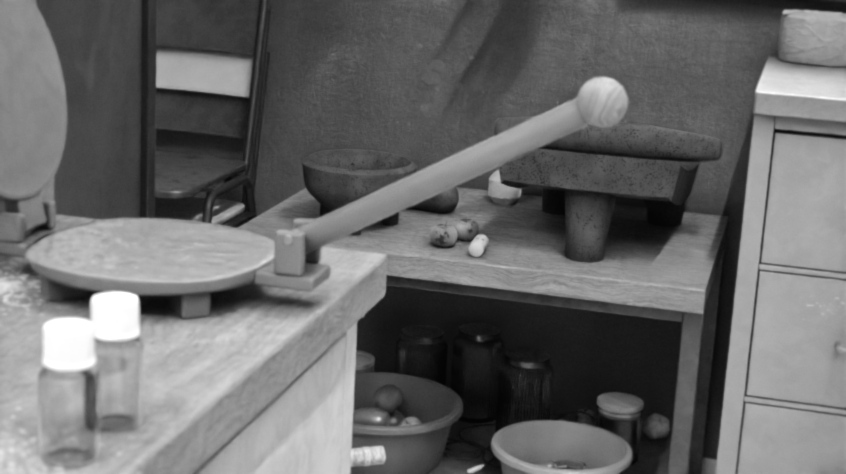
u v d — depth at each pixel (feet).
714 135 9.498
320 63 10.053
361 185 8.406
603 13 9.506
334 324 4.133
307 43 10.045
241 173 9.609
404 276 8.250
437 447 8.967
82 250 4.035
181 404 3.282
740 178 9.516
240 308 3.985
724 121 9.463
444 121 9.924
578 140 8.651
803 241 7.743
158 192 8.819
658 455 9.461
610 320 9.936
